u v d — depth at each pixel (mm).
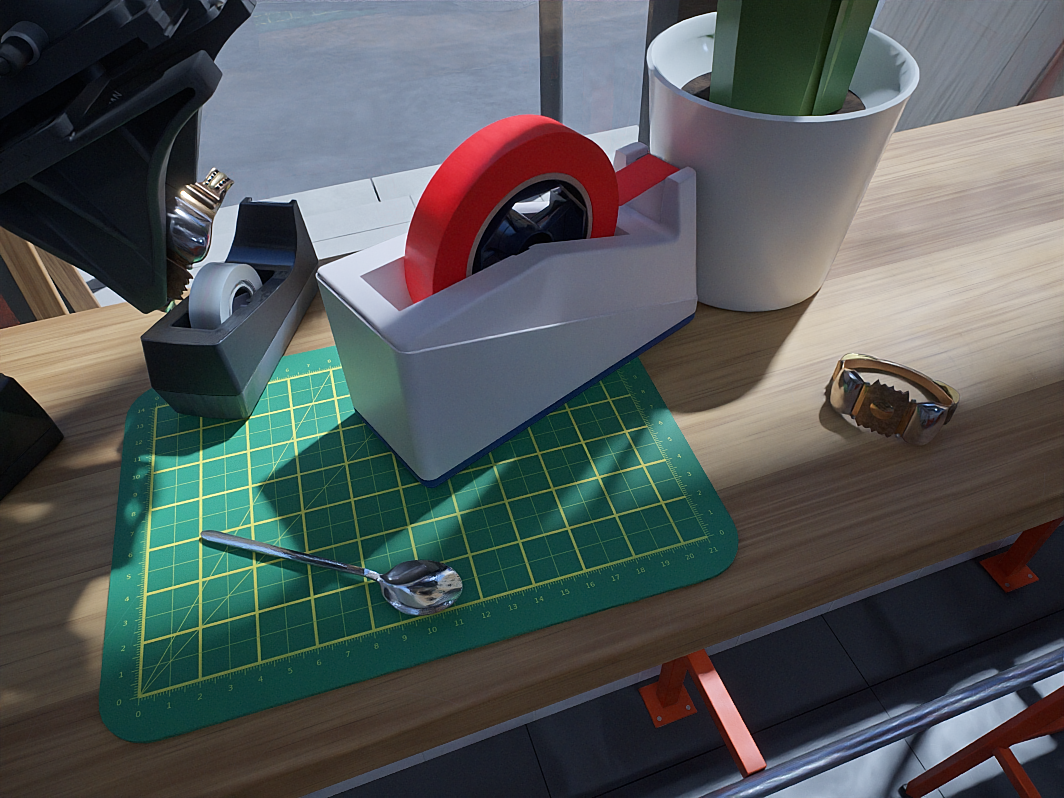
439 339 339
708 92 469
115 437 436
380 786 1274
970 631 1435
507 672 335
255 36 3775
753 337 481
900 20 1612
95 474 418
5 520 398
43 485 414
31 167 267
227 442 428
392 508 394
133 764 313
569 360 415
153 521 392
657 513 388
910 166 617
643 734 1321
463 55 3558
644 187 423
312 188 2784
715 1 675
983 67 1558
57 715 327
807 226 440
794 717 1334
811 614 1449
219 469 414
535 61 3493
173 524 390
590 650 341
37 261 1232
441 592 354
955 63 1588
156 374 417
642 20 3794
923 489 397
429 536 382
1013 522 399
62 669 341
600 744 1311
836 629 1445
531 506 393
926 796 1243
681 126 421
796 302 496
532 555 373
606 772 1280
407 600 356
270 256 482
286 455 420
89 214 293
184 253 322
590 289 399
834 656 1408
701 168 428
